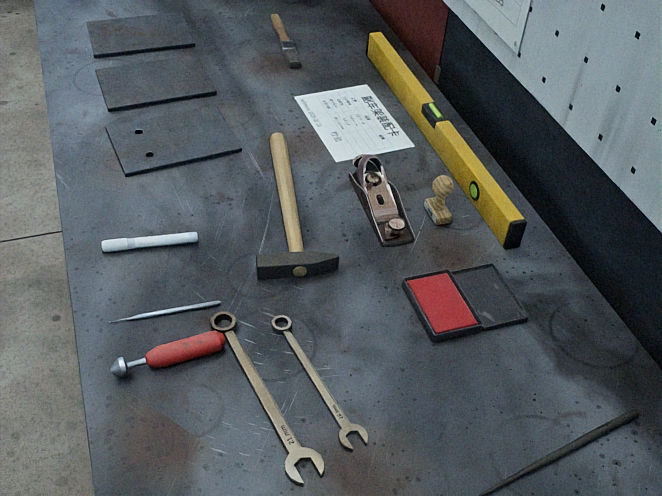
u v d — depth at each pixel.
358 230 1.169
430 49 1.546
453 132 1.278
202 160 1.278
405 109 1.416
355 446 0.895
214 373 0.963
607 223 1.099
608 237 1.103
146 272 1.085
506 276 1.110
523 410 0.942
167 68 1.469
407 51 1.572
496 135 1.356
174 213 1.179
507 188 1.259
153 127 1.327
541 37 1.132
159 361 0.950
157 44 1.533
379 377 0.969
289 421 0.916
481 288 1.086
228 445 0.889
